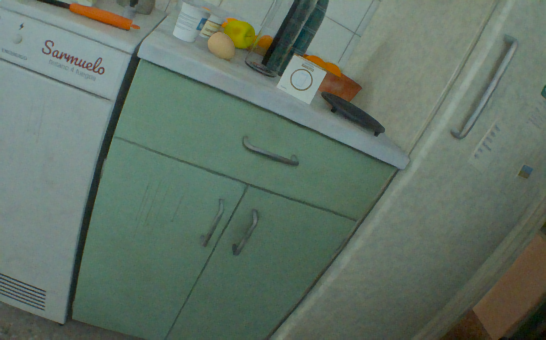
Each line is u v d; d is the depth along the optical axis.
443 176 0.757
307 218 0.760
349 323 0.971
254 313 0.891
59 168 0.602
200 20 0.619
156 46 0.515
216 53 0.624
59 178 0.611
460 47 0.689
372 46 1.039
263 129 0.642
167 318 0.849
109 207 0.660
